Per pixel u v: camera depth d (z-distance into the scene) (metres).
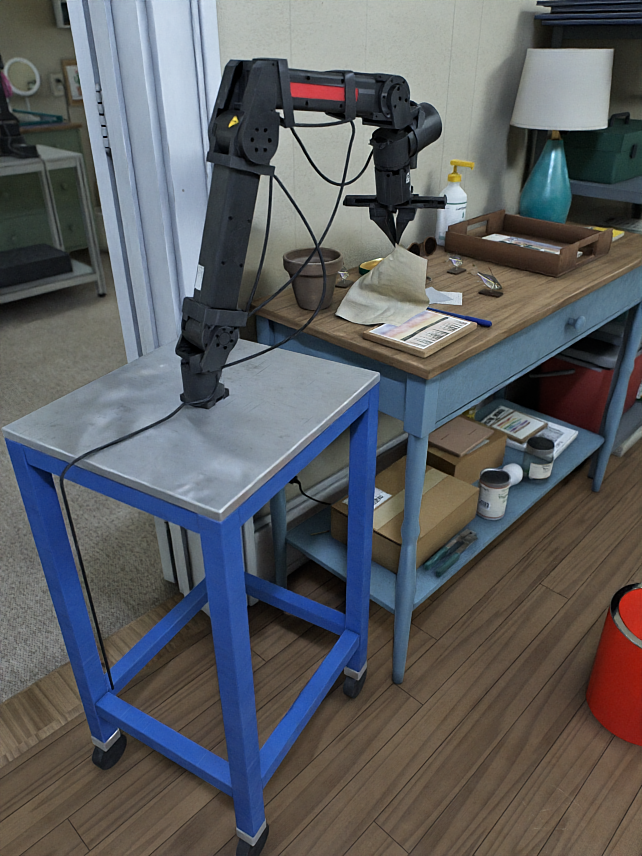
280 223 1.337
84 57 1.120
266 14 1.143
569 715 1.414
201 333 0.915
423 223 1.685
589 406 2.157
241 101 0.880
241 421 0.934
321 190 1.386
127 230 1.234
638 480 2.164
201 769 1.095
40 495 0.966
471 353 1.125
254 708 0.978
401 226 1.103
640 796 1.263
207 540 0.791
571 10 1.577
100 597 1.713
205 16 1.028
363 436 1.102
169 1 0.994
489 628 1.622
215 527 0.771
